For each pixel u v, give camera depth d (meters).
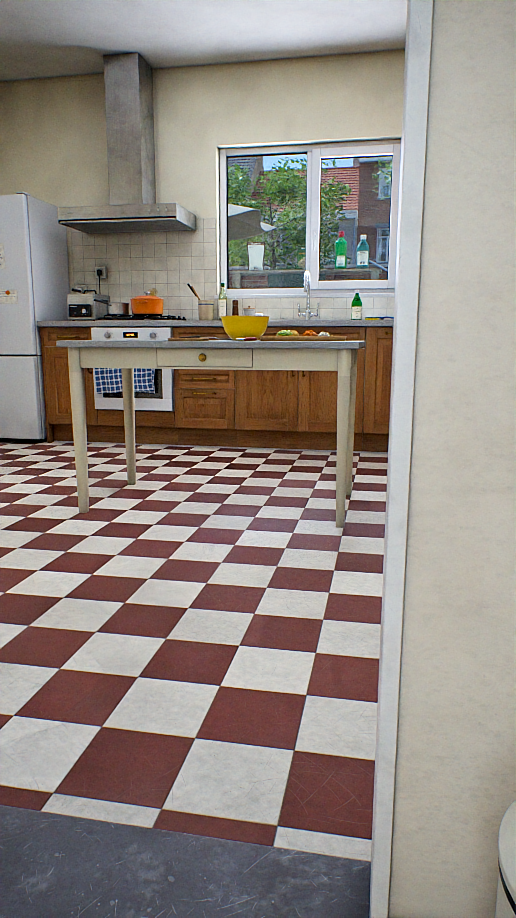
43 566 2.262
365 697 1.442
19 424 4.804
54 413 4.817
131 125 4.581
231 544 2.506
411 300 0.629
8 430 4.831
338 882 0.952
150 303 4.581
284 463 4.118
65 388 4.763
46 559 2.331
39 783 1.162
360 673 1.545
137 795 1.132
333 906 0.912
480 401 0.639
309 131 4.640
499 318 0.621
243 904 0.915
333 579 2.145
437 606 0.688
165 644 1.688
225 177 4.896
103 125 4.913
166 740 1.286
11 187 5.145
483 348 0.629
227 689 1.473
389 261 4.765
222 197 4.928
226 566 2.264
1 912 0.901
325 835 1.042
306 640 1.712
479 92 0.588
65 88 4.914
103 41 4.315
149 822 1.069
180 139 4.823
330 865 0.983
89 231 4.999
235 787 1.153
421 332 0.637
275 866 0.981
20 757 1.233
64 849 1.012
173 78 4.750
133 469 3.490
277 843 1.026
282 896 0.928
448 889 0.751
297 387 4.429
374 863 0.757
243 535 2.619
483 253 0.613
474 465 0.652
